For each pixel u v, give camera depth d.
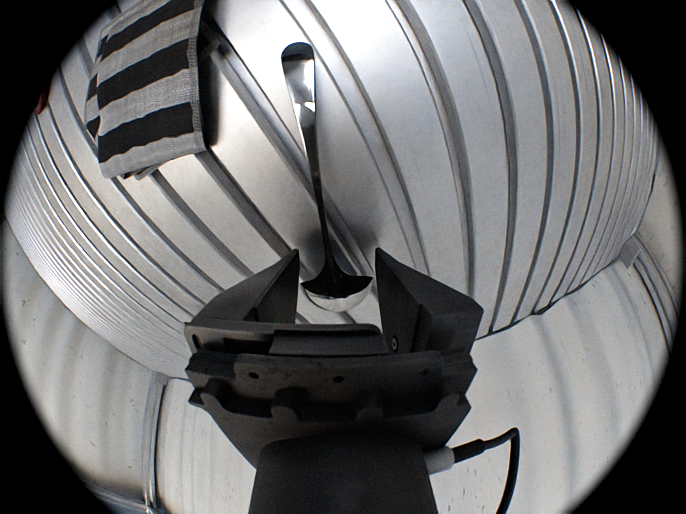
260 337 0.055
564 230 0.134
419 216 0.123
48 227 0.086
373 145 0.105
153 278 0.156
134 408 0.366
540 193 0.106
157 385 0.477
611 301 0.150
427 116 0.083
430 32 0.052
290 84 0.068
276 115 0.091
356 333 0.058
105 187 0.087
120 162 0.064
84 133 0.053
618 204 0.096
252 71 0.065
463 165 0.104
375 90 0.075
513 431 0.050
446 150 0.094
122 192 0.096
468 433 0.201
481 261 0.152
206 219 0.118
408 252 0.143
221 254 0.140
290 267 0.113
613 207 0.101
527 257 0.152
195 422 0.363
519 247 0.143
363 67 0.068
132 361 0.455
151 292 0.171
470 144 0.091
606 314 0.150
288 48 0.058
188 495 0.205
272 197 0.112
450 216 0.123
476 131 0.085
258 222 0.129
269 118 0.092
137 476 0.188
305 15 0.054
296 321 0.201
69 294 0.197
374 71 0.069
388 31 0.054
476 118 0.080
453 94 0.073
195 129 0.070
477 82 0.066
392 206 0.119
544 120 0.071
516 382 0.204
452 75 0.066
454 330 0.064
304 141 0.082
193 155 0.089
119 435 0.246
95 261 0.136
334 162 0.100
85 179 0.079
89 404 0.202
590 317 0.177
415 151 0.096
